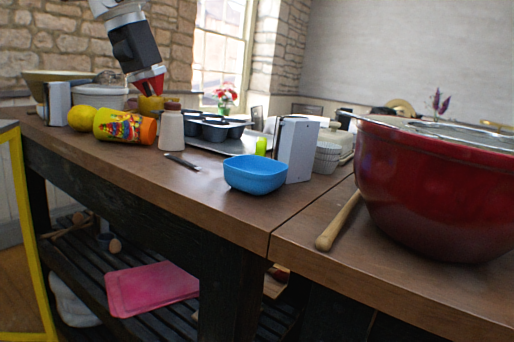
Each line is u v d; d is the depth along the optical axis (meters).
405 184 0.302
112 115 0.654
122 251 1.059
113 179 0.551
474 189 0.260
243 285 0.478
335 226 0.370
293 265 0.361
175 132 0.662
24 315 1.195
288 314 0.872
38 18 1.513
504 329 0.241
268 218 0.407
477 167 0.254
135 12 0.445
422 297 0.282
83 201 0.755
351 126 3.041
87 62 1.841
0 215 1.562
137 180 0.507
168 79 2.441
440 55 3.403
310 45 4.277
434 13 3.336
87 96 0.860
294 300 0.928
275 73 3.831
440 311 0.274
